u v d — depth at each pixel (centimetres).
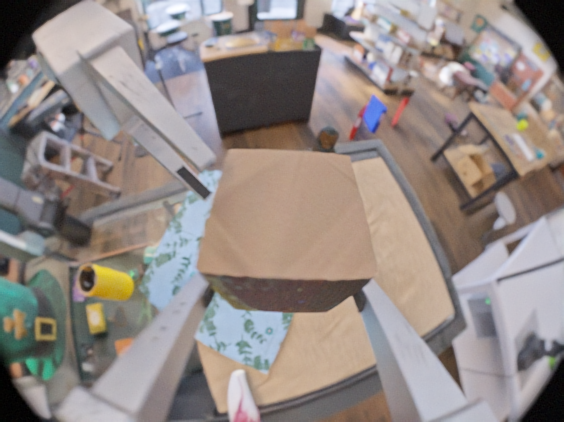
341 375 31.0
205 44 110.1
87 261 56.8
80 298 50.8
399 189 49.0
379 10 185.3
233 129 171.6
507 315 53.6
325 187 8.9
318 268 6.7
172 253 38.8
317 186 8.9
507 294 57.8
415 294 37.8
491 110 118.0
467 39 336.2
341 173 9.5
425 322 35.1
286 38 110.5
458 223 154.2
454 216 157.1
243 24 297.1
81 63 6.1
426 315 35.7
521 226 159.1
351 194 8.7
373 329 6.8
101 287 25.7
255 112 161.9
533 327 48.0
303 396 36.5
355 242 7.3
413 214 46.1
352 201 8.5
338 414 91.8
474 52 323.7
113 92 7.1
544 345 35.6
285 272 6.6
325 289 7.5
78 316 49.3
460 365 83.0
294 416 27.8
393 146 187.5
